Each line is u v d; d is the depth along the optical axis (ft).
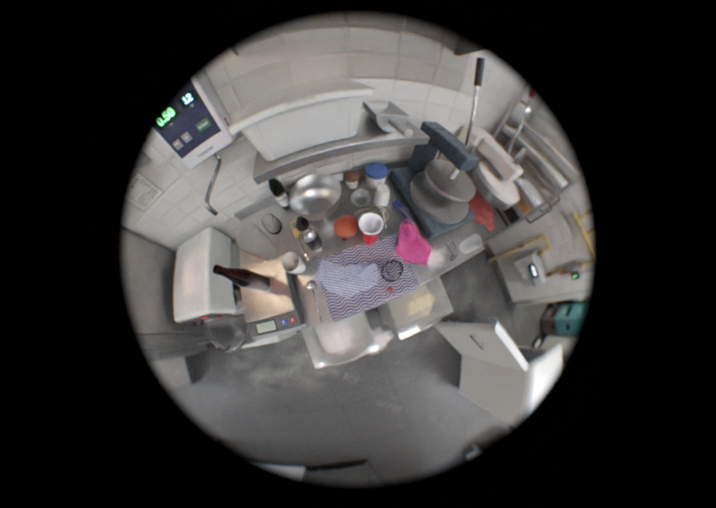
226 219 2.213
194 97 0.404
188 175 1.121
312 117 0.818
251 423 2.564
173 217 1.396
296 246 2.141
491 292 4.492
